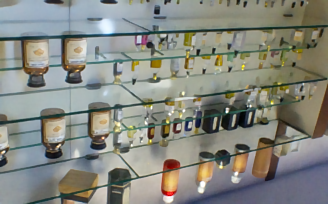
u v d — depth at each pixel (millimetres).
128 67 1741
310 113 2213
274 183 2615
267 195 2479
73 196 1639
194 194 2328
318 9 2075
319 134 2243
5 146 1363
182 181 2229
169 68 1855
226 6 1873
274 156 2563
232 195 2447
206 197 2396
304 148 2713
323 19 2057
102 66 1674
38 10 1449
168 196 1888
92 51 1623
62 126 1426
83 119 1734
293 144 2273
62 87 1622
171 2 1715
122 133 1873
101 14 1577
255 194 2478
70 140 1748
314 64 2144
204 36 1659
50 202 1834
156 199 2183
